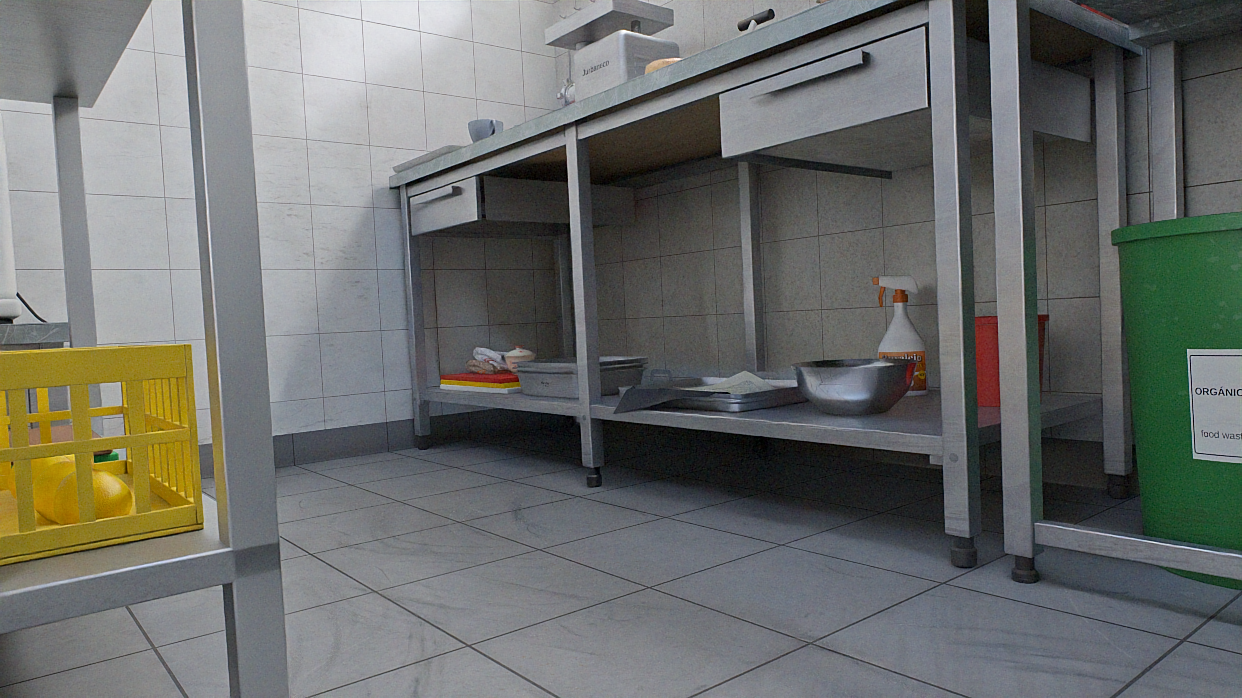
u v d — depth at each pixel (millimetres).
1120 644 950
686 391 1774
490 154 2338
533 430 3068
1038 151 1771
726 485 1928
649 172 2719
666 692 885
